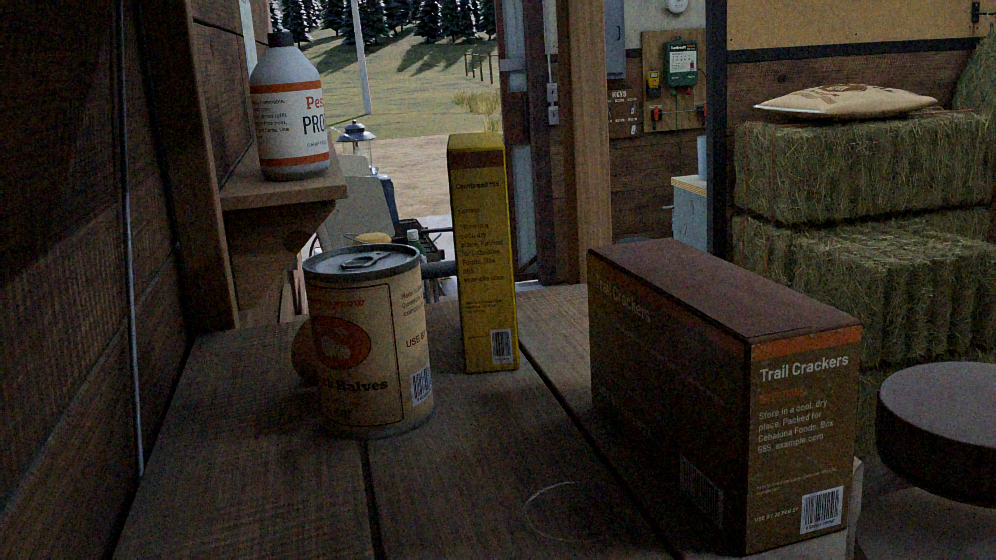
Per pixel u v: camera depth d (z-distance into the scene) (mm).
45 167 414
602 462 482
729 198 3301
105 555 432
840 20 3216
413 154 12633
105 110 550
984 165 3018
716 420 388
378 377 517
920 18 3295
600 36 778
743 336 357
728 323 373
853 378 373
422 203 8544
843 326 365
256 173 1227
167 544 423
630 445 498
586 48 778
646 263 481
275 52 1091
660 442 454
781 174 2888
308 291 520
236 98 1524
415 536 419
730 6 3097
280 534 427
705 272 457
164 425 567
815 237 2916
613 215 5357
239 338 739
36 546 340
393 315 512
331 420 537
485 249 597
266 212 1108
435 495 456
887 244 2757
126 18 647
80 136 484
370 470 490
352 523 434
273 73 1079
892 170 2926
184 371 667
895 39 3293
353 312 504
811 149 2822
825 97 2879
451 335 710
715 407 387
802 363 363
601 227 827
